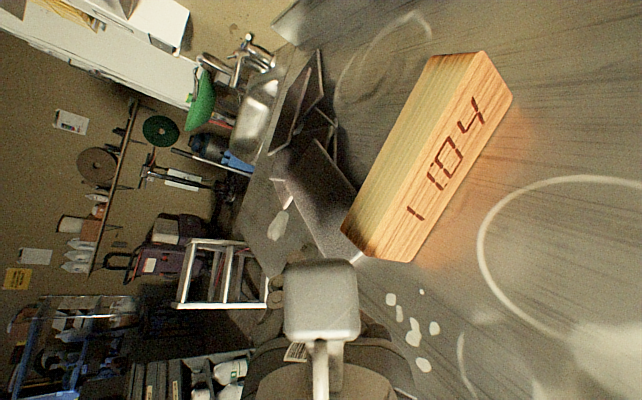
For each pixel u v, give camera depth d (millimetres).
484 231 161
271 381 92
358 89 311
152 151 3301
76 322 3102
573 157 135
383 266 217
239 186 3437
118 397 1379
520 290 139
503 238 152
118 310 3377
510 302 141
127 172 3227
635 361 104
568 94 143
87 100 2833
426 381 167
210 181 3804
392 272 208
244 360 1882
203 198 3825
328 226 267
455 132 151
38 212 2897
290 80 513
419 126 149
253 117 933
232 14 613
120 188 3239
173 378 1528
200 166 3666
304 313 53
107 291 3516
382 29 301
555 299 127
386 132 254
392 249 175
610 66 132
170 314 3522
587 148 131
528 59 164
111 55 1080
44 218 2940
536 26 165
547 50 157
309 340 53
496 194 160
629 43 128
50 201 2923
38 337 3254
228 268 1532
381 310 208
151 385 1443
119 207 3295
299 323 53
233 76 710
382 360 98
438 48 226
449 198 181
